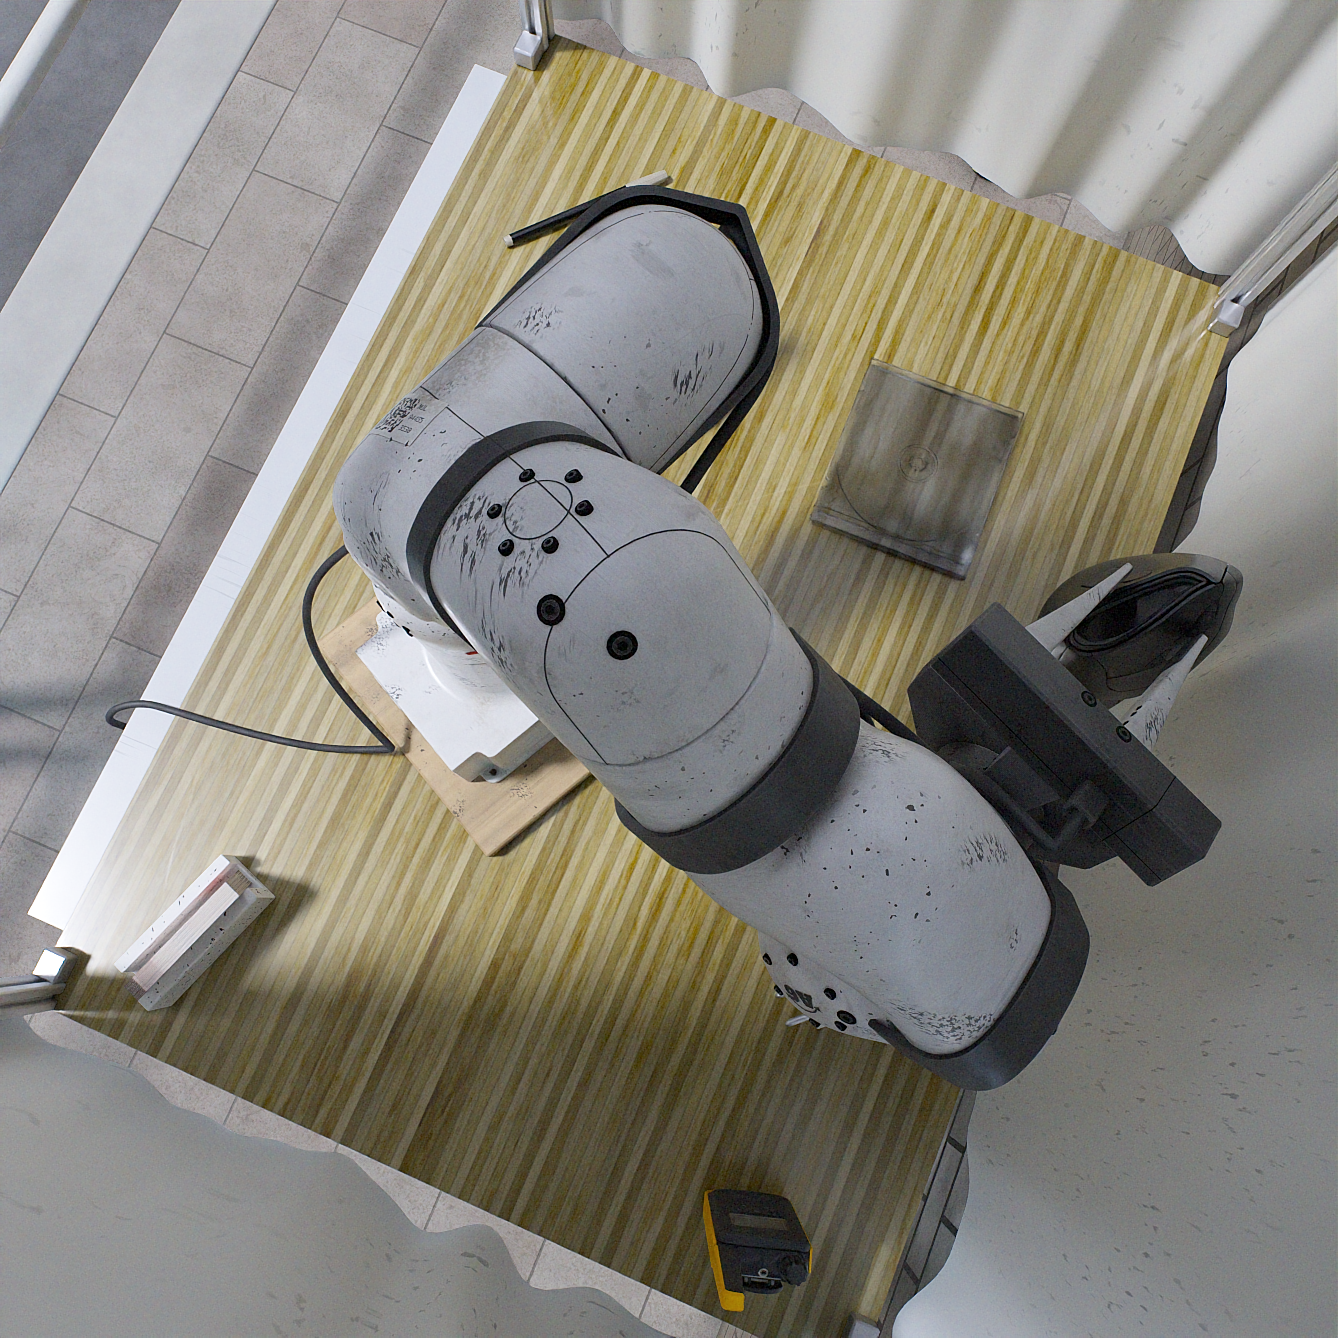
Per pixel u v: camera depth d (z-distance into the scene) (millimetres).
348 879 820
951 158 1818
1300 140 772
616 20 940
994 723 467
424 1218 1506
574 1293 756
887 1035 437
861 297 912
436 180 933
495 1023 801
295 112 1825
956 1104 928
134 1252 554
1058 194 1807
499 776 813
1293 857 520
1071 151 877
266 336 1749
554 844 826
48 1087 701
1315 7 695
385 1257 696
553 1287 1491
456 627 349
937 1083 796
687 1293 768
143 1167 661
